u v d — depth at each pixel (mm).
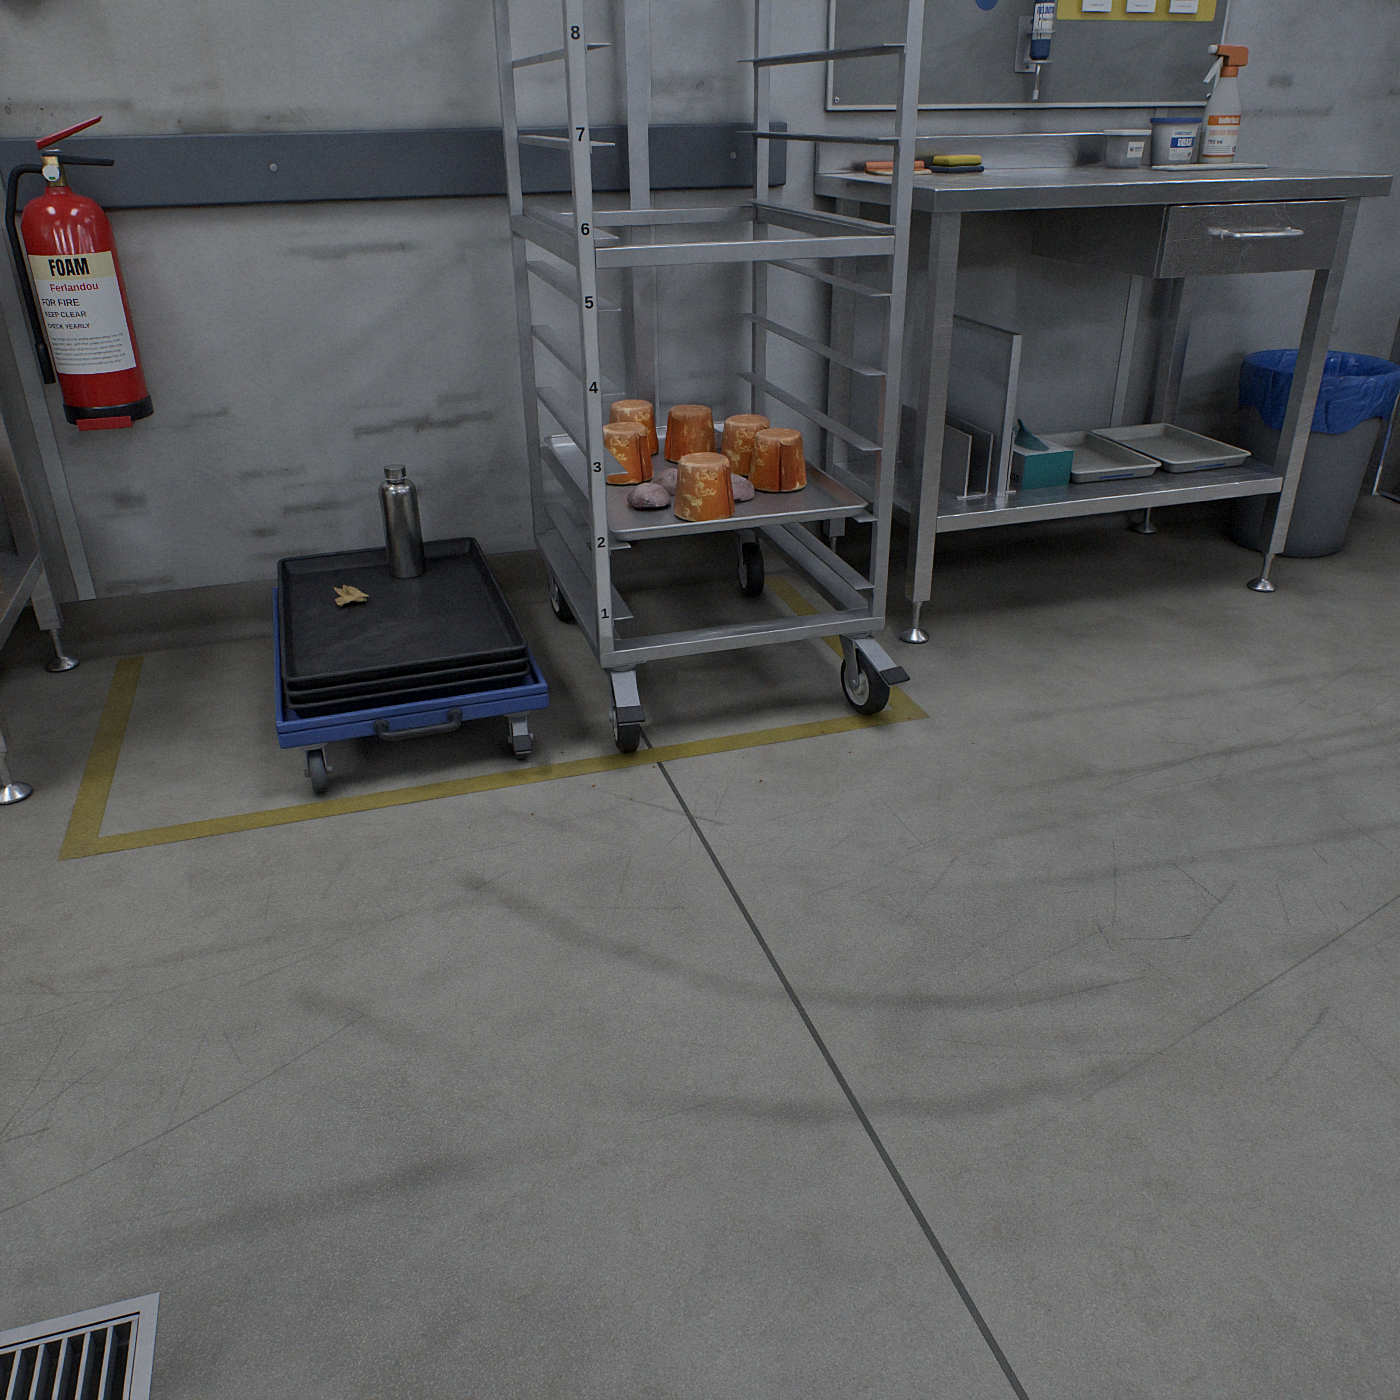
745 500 2126
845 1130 1297
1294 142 2804
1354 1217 1187
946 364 2217
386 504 2276
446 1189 1233
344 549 2543
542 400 2358
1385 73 2798
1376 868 1725
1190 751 2042
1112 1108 1321
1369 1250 1152
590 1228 1188
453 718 1930
